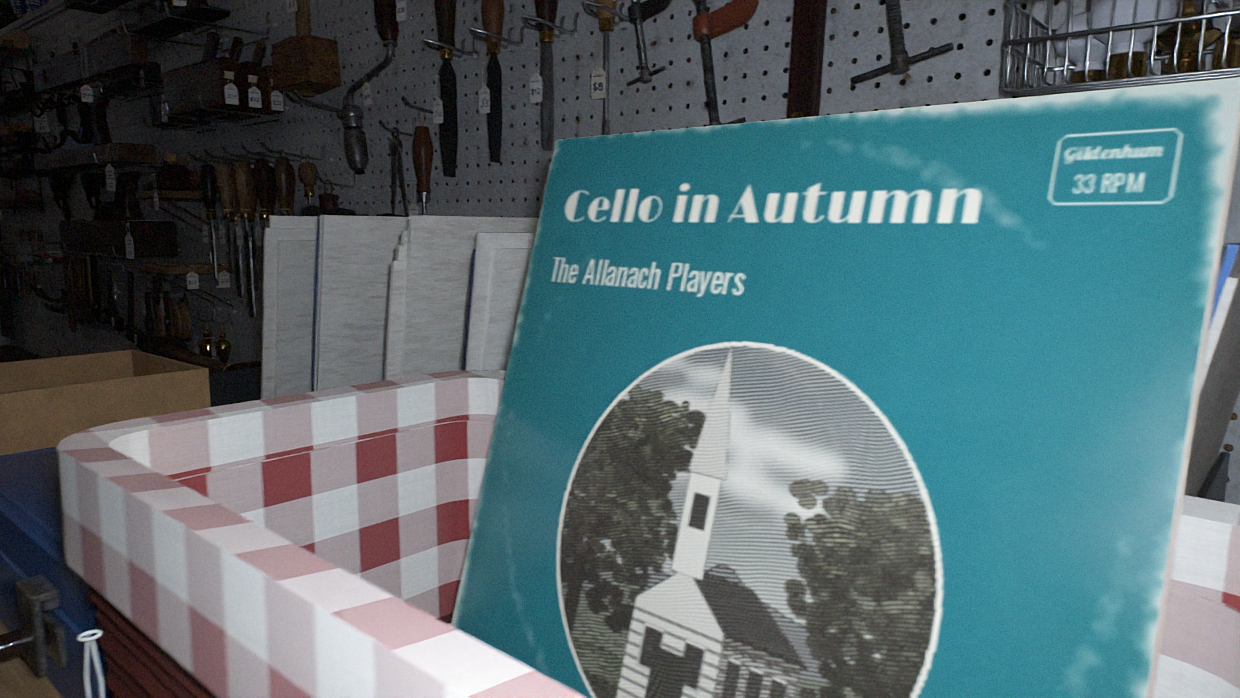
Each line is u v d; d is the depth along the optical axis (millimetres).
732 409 356
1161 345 260
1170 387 256
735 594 338
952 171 313
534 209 1119
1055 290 283
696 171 393
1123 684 250
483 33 1050
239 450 386
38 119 2459
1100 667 254
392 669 169
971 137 311
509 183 1147
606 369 406
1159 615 248
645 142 418
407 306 654
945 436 297
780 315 349
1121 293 270
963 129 314
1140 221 270
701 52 913
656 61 955
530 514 420
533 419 432
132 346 2214
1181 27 573
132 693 320
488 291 583
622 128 1000
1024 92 605
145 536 260
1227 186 257
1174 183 266
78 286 2300
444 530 479
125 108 2054
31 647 422
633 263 408
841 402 324
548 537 409
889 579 300
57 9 2281
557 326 434
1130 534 256
